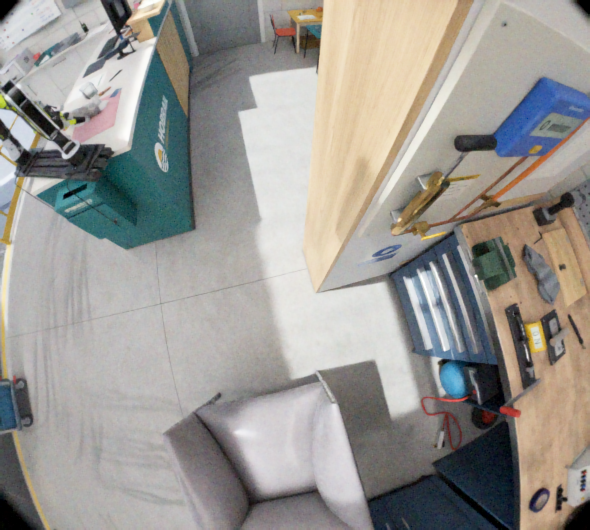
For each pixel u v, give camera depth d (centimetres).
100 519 95.4
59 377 132.6
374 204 48.2
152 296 155.9
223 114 208.4
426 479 113.4
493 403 107.2
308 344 148.8
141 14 101.3
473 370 105.1
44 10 99.5
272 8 212.2
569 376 57.4
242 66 236.6
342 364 145.0
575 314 65.1
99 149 77.8
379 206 46.0
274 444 88.1
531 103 19.3
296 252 166.7
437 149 30.2
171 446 68.0
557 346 60.0
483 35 12.7
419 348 132.7
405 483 117.9
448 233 94.0
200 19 202.7
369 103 31.9
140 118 99.2
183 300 155.7
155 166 114.2
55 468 105.4
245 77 228.5
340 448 69.8
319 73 46.5
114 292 155.9
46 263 161.4
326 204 74.7
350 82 34.9
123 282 158.4
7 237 164.7
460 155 27.5
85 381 134.0
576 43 10.5
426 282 111.1
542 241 74.9
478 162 35.8
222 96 217.7
